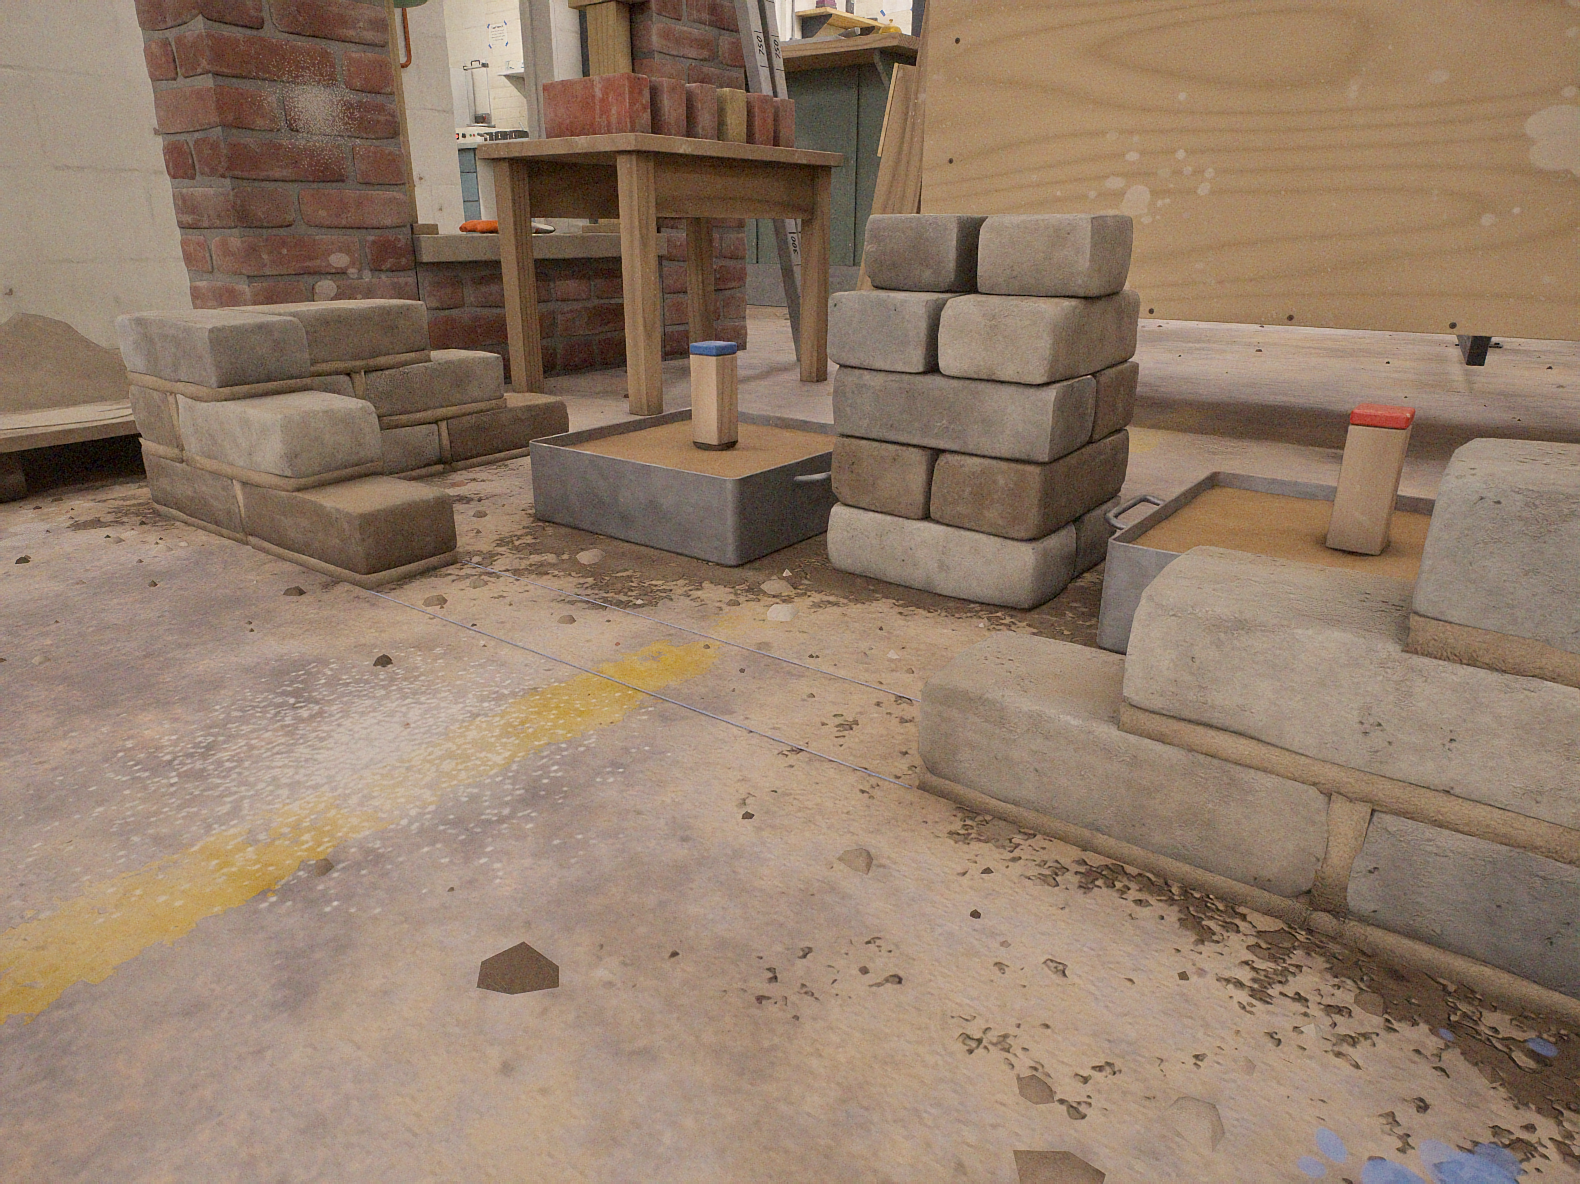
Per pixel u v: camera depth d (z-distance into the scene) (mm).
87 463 1413
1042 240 821
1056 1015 426
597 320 2292
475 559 1001
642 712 691
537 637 817
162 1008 429
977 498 862
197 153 1647
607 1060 402
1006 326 807
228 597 904
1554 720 395
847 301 887
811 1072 397
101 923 481
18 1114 377
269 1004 431
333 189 1753
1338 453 1489
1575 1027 420
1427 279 1345
